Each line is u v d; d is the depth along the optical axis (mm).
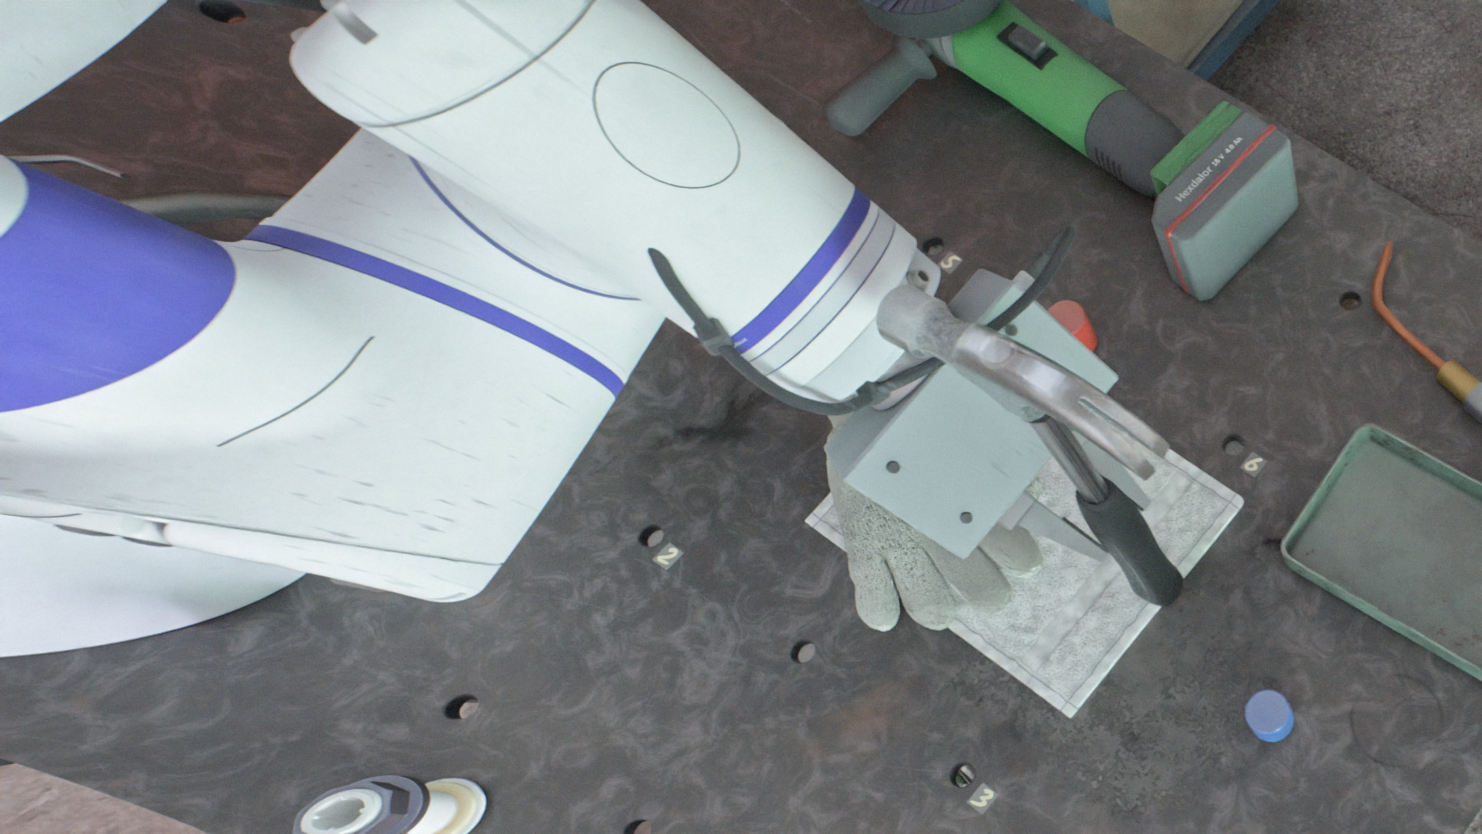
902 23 808
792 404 489
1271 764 722
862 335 490
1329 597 756
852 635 755
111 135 867
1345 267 836
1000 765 726
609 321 525
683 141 433
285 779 736
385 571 479
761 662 751
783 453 798
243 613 768
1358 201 854
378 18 396
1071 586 758
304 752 740
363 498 471
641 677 749
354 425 471
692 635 758
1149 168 802
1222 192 769
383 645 760
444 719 744
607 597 767
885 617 743
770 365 488
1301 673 740
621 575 772
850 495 770
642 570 773
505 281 495
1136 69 896
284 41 895
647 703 744
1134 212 855
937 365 515
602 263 453
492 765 734
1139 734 729
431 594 499
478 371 490
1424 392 803
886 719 737
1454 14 1985
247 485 459
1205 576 763
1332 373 809
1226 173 773
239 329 452
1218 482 780
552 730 740
